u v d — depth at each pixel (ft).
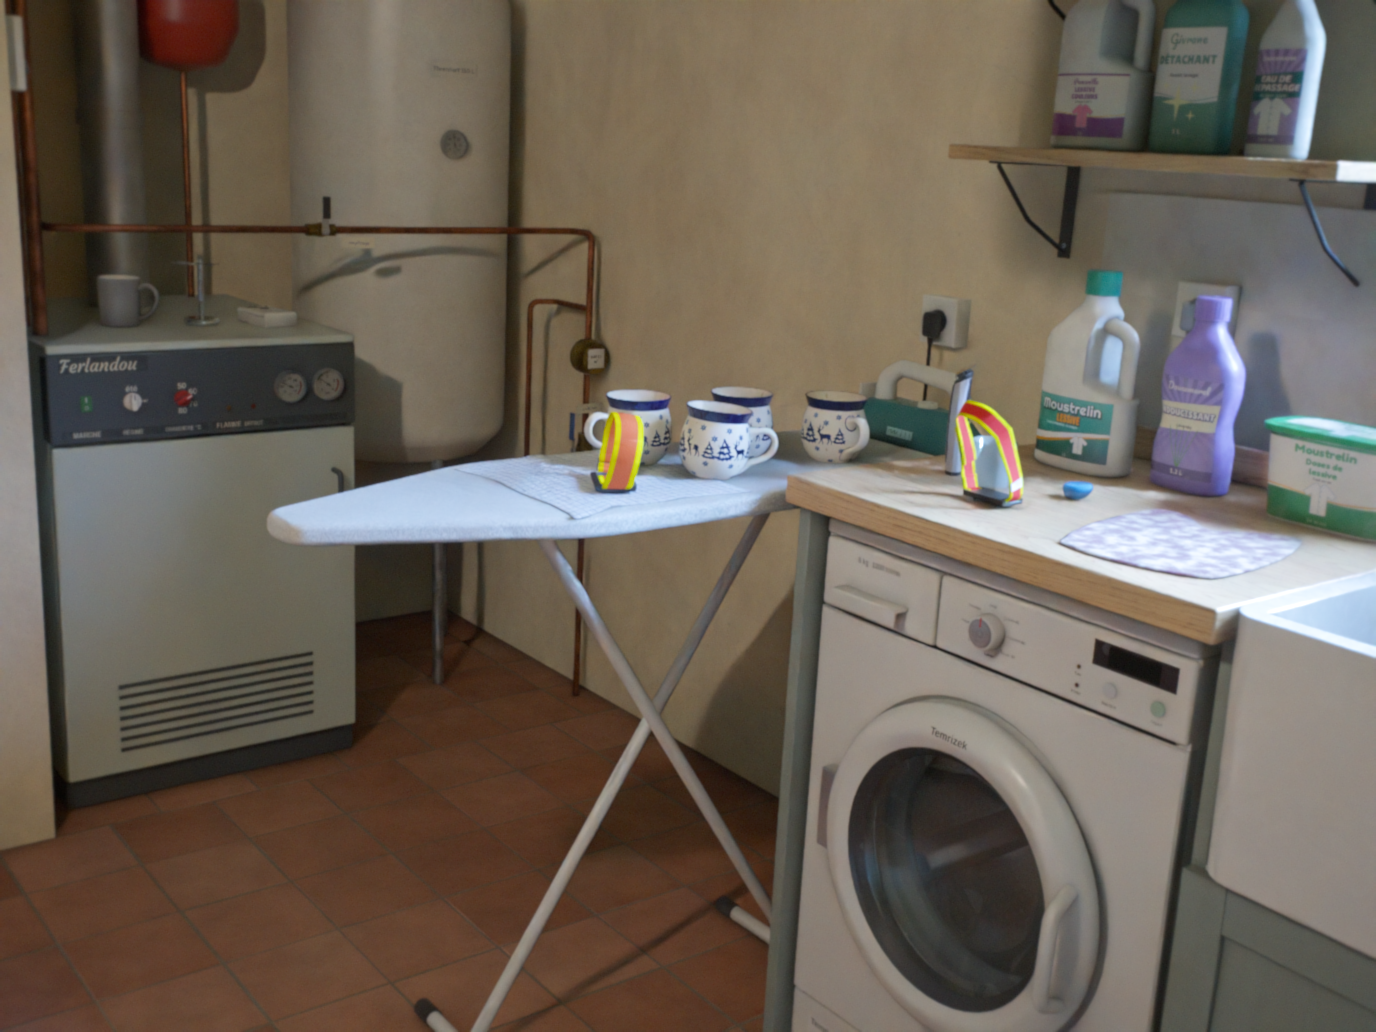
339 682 10.663
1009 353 8.394
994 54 8.249
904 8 8.733
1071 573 5.574
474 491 6.594
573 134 11.569
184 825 9.639
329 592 10.451
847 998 7.163
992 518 6.185
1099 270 7.048
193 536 9.766
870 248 9.164
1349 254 6.759
